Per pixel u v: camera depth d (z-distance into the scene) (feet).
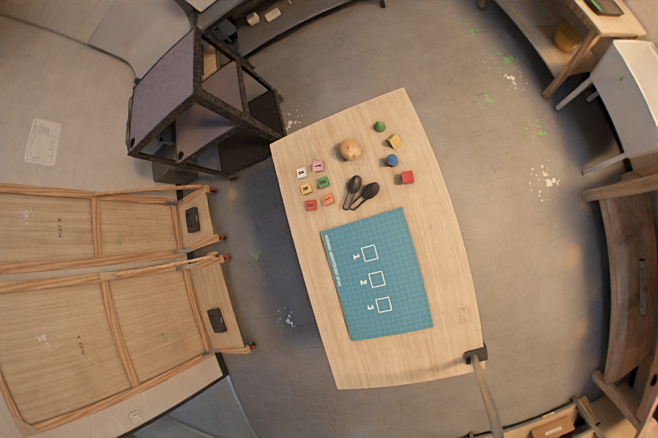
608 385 2.034
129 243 5.368
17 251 2.379
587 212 3.425
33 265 2.681
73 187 4.186
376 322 2.712
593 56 2.432
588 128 3.314
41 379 1.901
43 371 2.043
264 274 6.462
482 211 4.503
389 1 5.227
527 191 4.095
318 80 6.006
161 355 5.054
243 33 6.199
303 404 5.948
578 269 3.482
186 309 6.445
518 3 3.103
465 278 2.388
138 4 4.029
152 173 6.868
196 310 6.709
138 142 3.531
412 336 2.579
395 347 2.647
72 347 2.972
